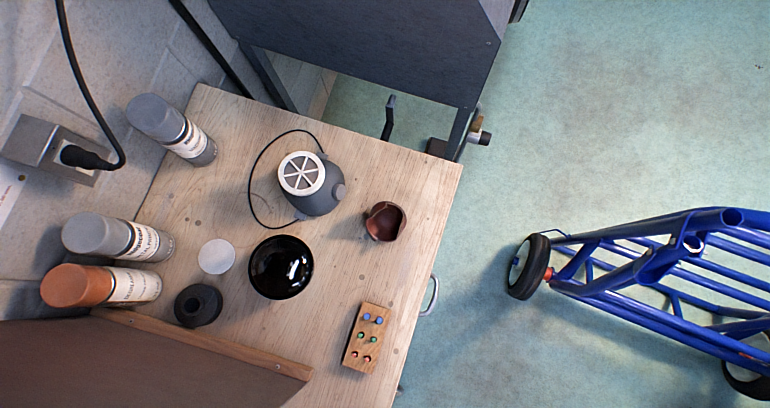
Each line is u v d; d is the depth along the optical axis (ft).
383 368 2.786
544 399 5.513
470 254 5.864
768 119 6.170
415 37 2.585
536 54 6.413
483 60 2.589
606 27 6.473
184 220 2.987
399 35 2.617
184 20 2.792
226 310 2.868
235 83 3.532
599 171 6.065
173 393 1.870
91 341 2.251
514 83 6.334
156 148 2.993
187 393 1.913
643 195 5.993
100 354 2.097
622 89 6.289
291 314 2.857
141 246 2.598
